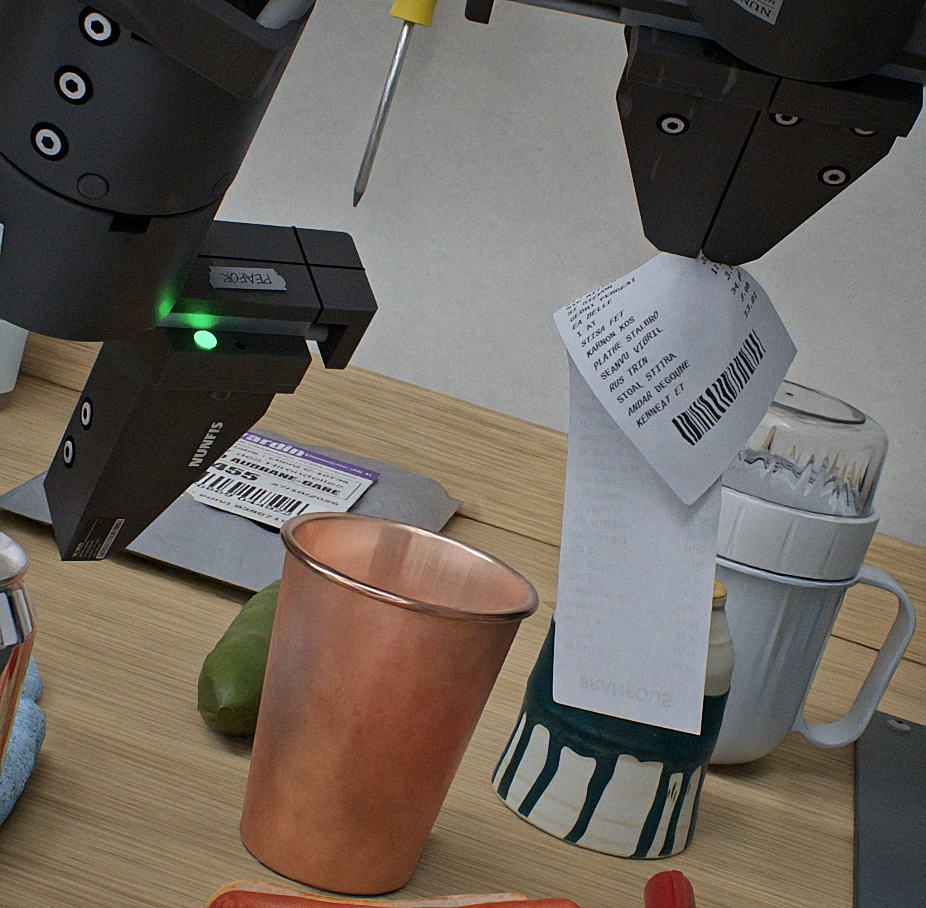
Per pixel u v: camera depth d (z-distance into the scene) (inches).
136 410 20.63
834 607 37.66
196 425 21.07
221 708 32.29
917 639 47.79
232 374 20.23
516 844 32.51
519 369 49.19
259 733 29.46
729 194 22.88
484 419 48.46
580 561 25.75
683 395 23.89
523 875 31.52
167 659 35.67
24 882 27.08
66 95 16.99
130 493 21.55
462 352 49.32
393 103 48.59
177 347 19.80
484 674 28.78
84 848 28.42
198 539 39.57
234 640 33.51
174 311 19.72
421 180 48.79
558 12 47.67
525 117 48.18
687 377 23.85
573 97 47.94
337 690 28.31
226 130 17.50
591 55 47.72
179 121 17.13
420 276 49.17
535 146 48.26
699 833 34.95
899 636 38.48
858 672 46.04
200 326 20.05
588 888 31.72
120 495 21.53
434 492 46.87
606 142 48.00
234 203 49.55
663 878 31.14
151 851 28.90
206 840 29.69
